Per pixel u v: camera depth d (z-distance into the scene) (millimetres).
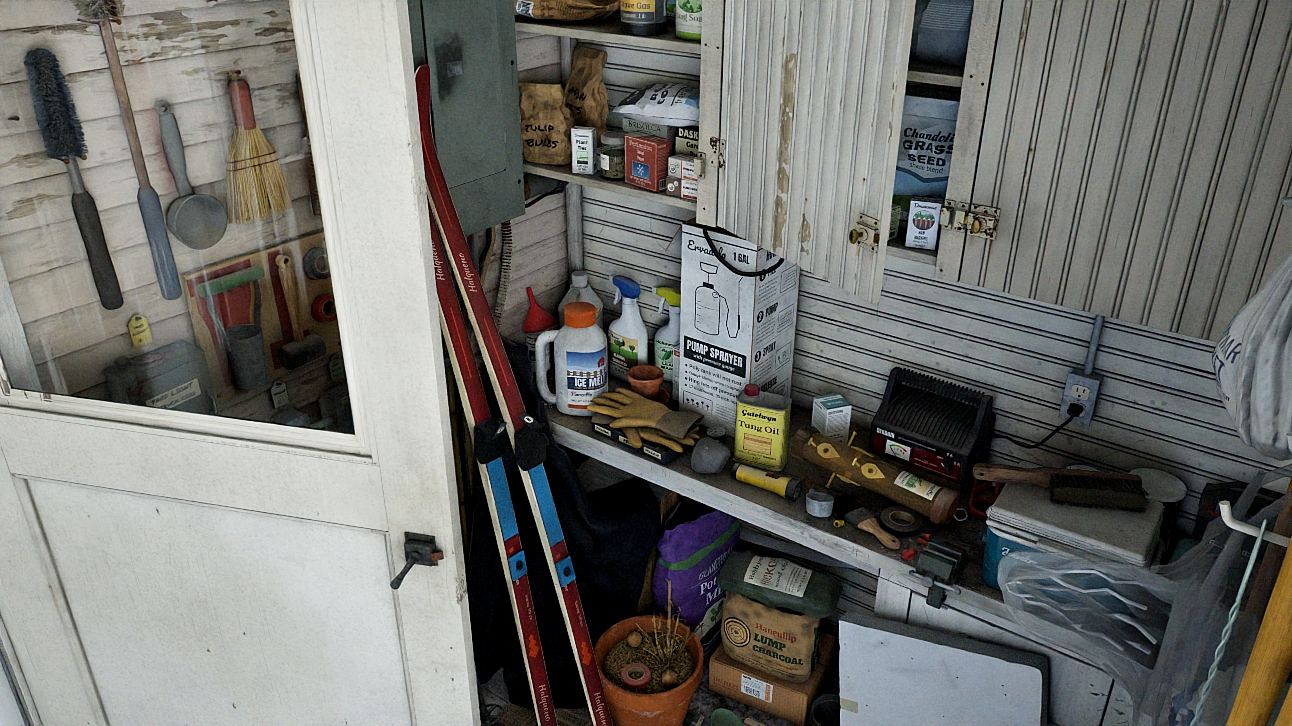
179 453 1408
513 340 2633
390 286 1200
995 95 1637
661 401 2474
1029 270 1710
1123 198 1577
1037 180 1647
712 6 1889
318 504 1389
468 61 2088
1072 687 1834
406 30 1070
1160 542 1857
